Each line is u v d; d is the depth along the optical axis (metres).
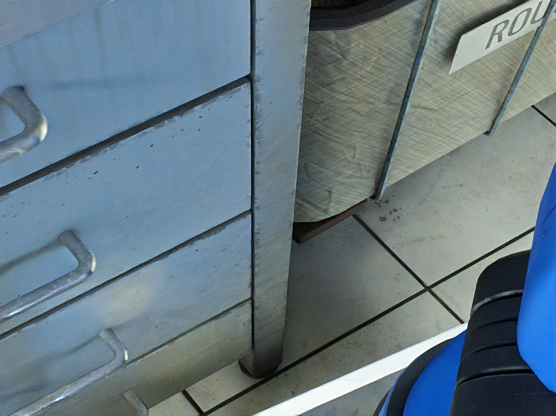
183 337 0.980
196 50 0.590
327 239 1.367
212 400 1.241
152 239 0.764
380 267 1.345
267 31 0.615
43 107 0.553
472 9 0.955
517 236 1.377
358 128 1.039
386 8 0.814
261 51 0.630
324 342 1.285
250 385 1.252
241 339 1.086
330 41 0.856
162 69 0.587
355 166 1.118
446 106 1.133
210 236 0.819
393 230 1.377
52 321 0.785
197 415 1.230
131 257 0.770
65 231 0.680
